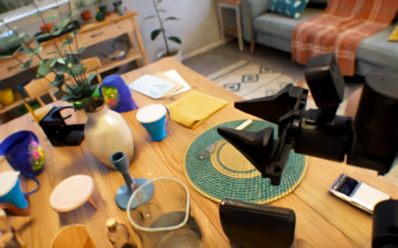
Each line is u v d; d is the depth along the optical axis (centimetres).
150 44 295.8
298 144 32.0
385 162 27.9
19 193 67.0
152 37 260.8
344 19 222.3
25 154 73.9
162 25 293.7
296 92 36.8
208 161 70.4
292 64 265.7
